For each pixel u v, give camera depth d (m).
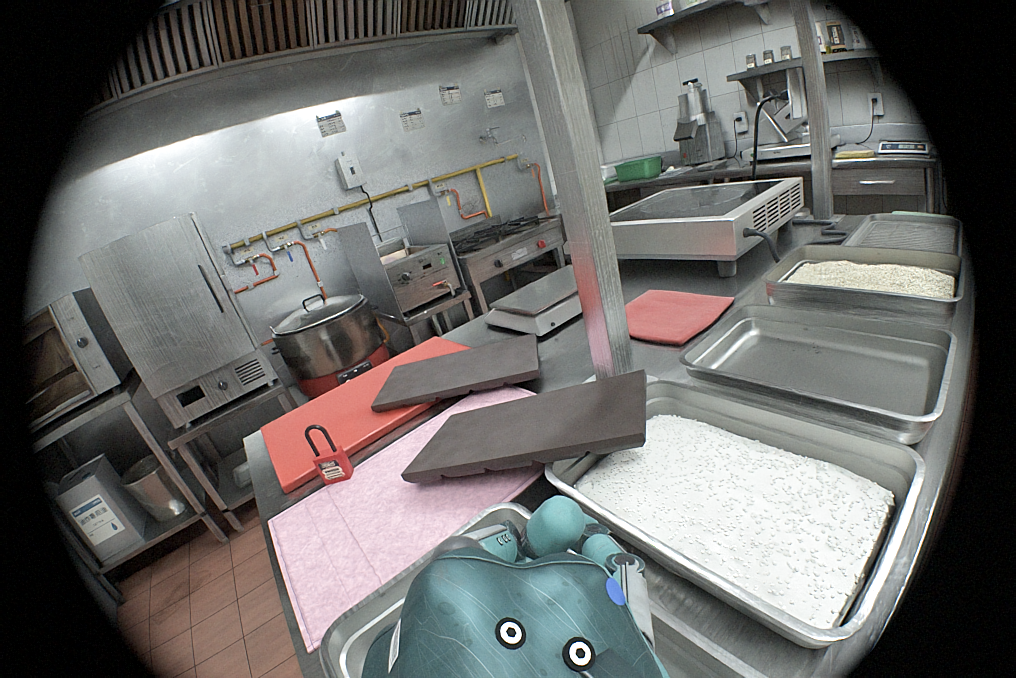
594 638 0.102
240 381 1.698
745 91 2.365
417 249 2.359
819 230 0.923
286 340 1.849
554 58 0.401
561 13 0.396
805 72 0.848
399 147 2.453
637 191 3.342
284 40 1.840
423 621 0.105
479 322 0.985
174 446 1.544
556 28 0.396
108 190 1.665
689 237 0.825
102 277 1.318
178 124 1.786
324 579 0.402
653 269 0.986
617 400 0.436
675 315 0.718
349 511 0.490
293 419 0.742
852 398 0.420
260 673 1.109
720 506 0.327
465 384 0.641
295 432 0.692
